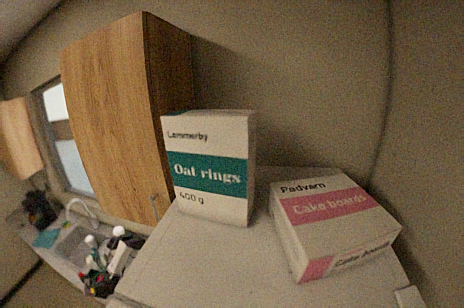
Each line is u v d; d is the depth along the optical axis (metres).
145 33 0.352
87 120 0.478
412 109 0.413
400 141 0.493
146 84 0.396
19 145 0.888
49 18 0.614
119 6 0.576
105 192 0.604
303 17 0.507
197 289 0.270
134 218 0.628
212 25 0.580
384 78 0.523
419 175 0.383
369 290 0.211
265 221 0.436
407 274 0.329
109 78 0.405
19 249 1.117
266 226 0.419
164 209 0.564
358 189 0.380
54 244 0.960
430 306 0.188
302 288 0.255
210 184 0.399
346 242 0.246
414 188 0.402
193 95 0.701
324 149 0.702
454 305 0.128
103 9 0.585
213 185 0.397
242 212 0.402
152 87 0.418
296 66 0.593
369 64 0.519
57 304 0.992
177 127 0.367
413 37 0.324
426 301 0.208
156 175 0.507
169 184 0.538
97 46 0.369
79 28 0.638
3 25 0.413
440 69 0.252
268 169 0.696
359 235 0.253
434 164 0.316
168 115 0.371
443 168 0.278
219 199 0.409
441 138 0.287
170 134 0.382
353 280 0.242
